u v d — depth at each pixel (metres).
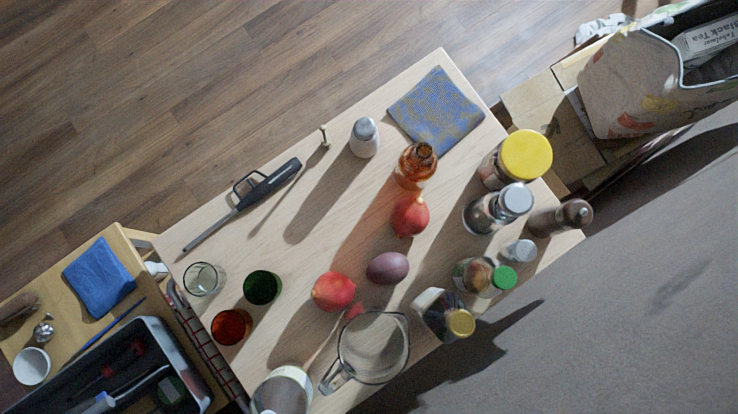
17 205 1.798
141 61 1.872
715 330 0.458
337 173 0.912
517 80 1.855
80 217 1.791
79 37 1.889
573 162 1.473
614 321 0.647
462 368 0.900
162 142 1.828
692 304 0.536
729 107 1.489
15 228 1.787
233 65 1.868
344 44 1.877
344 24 1.888
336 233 0.897
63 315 0.957
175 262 0.891
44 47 1.884
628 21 1.838
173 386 0.900
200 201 1.797
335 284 0.816
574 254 1.140
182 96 1.852
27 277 1.762
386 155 0.917
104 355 0.934
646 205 1.100
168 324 0.955
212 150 1.823
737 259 0.559
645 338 0.543
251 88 1.855
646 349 0.518
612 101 1.260
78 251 0.974
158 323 0.908
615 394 0.479
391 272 0.829
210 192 1.802
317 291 0.813
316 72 1.862
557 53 1.869
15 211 1.795
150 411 0.928
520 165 0.758
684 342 0.477
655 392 0.434
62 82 1.863
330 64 1.867
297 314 0.878
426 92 0.925
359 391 0.859
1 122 1.843
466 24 1.886
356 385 0.861
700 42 1.126
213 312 0.879
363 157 0.907
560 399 0.550
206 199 1.798
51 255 1.772
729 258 0.574
